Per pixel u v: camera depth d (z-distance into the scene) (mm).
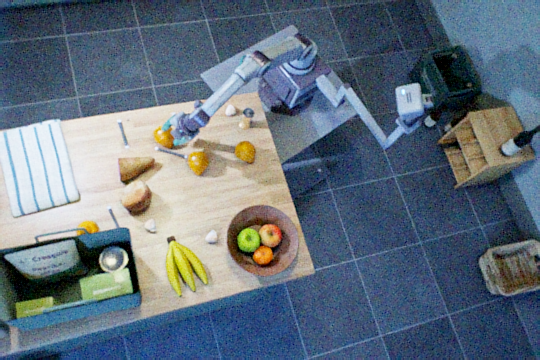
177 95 2800
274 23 3108
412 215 2811
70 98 2672
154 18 2953
